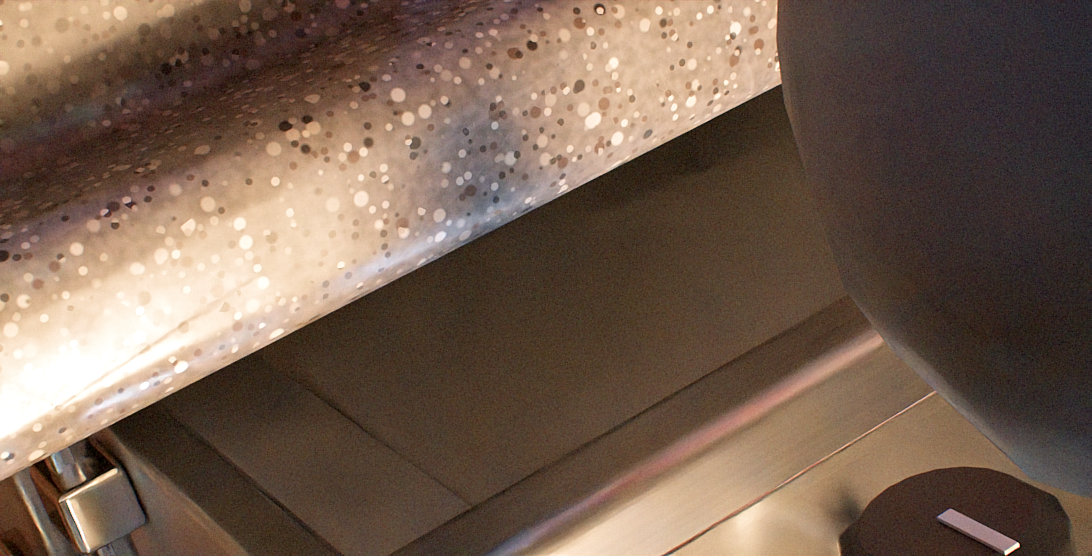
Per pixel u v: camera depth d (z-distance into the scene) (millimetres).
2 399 251
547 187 285
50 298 252
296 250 267
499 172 279
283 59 286
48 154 275
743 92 299
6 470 256
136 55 281
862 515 233
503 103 277
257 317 267
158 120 278
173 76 283
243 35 288
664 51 288
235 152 263
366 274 274
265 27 289
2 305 249
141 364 260
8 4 270
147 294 258
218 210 260
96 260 254
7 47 271
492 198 280
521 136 280
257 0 288
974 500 229
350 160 268
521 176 281
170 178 260
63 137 277
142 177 260
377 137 269
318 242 268
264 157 263
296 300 269
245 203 262
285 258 266
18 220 257
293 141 265
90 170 266
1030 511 225
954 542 223
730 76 295
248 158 263
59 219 255
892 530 229
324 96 269
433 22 283
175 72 283
